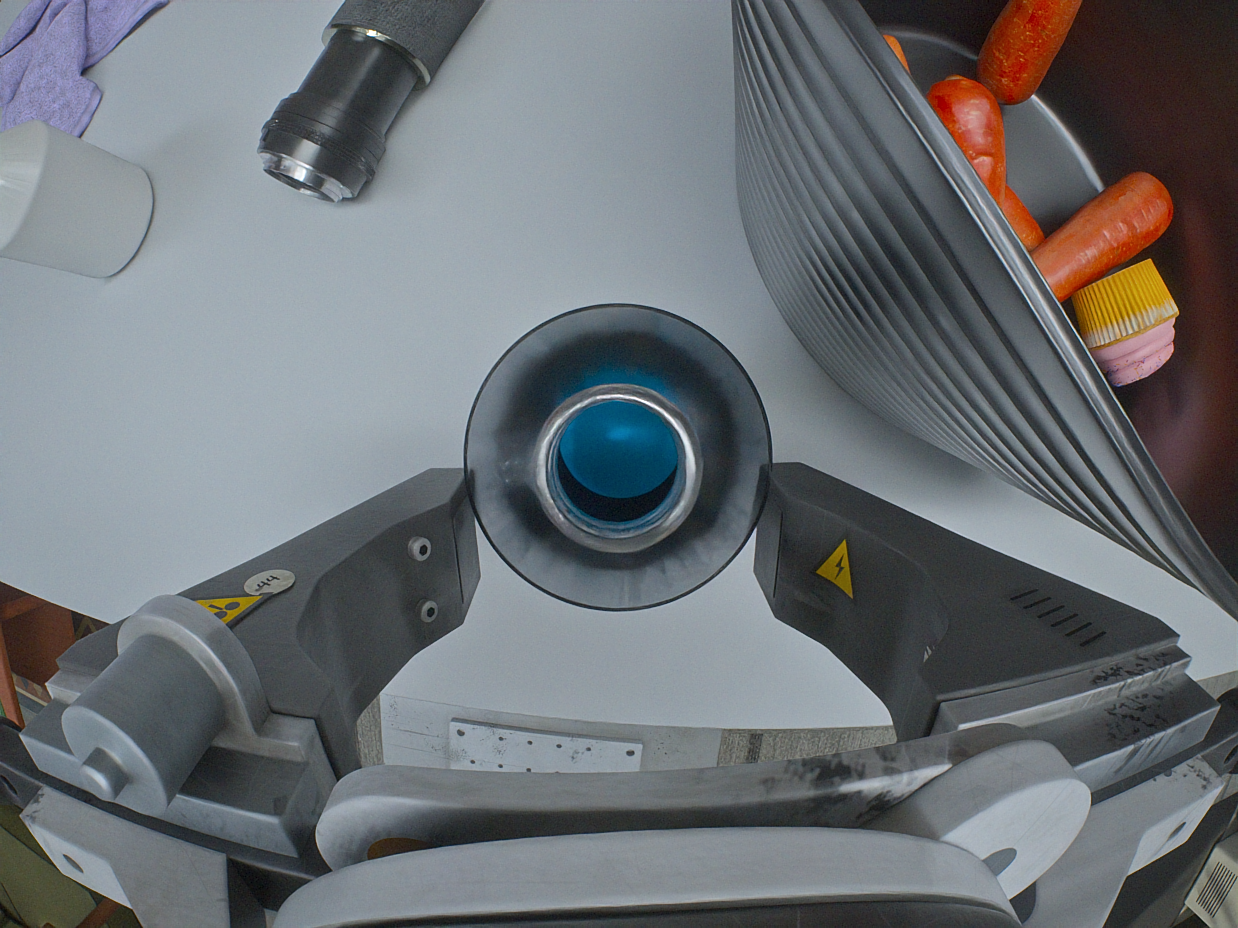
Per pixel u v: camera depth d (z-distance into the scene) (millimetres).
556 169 282
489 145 281
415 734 595
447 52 255
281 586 74
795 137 115
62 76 244
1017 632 60
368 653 89
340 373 291
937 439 192
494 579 298
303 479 295
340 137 228
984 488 293
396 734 596
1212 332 202
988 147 203
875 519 95
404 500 106
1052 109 265
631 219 284
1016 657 56
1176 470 183
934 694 52
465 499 119
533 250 285
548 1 273
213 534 299
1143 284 206
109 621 305
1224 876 999
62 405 293
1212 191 188
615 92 278
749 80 137
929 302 100
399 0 214
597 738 587
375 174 282
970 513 294
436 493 110
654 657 301
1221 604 66
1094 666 52
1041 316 65
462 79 277
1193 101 171
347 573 84
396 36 221
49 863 726
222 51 274
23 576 304
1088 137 257
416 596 102
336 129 225
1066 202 274
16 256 196
